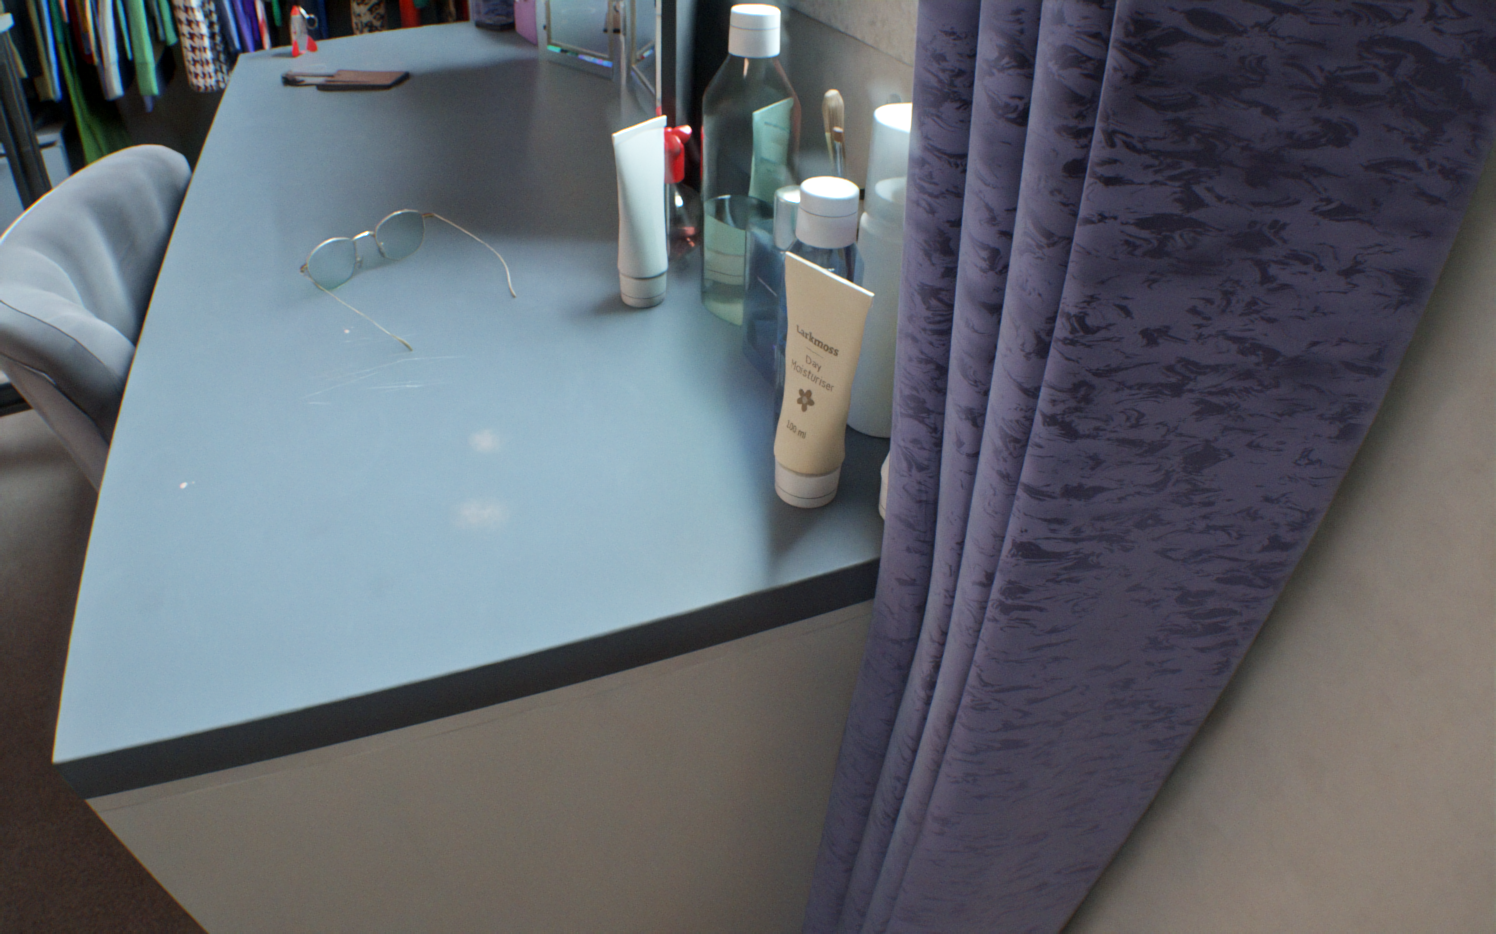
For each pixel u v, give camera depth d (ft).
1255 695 1.524
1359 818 1.321
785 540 1.646
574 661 1.465
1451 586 1.118
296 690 1.316
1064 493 1.135
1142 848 1.904
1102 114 0.867
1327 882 1.398
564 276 2.401
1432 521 1.135
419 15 6.244
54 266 2.613
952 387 1.286
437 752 1.495
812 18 2.451
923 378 1.356
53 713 3.790
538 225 2.654
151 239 3.224
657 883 2.097
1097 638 1.316
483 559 1.570
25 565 4.542
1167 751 1.565
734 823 2.049
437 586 1.513
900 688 1.724
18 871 3.117
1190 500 1.179
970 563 1.277
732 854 2.148
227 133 3.383
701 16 3.305
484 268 2.428
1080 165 0.919
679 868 2.089
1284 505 1.188
